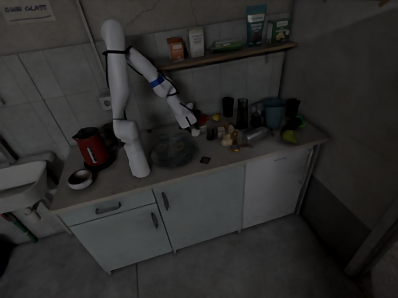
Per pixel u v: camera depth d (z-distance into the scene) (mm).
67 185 1189
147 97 1449
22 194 1181
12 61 1140
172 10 1211
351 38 1048
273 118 1370
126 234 1358
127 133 999
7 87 1201
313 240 1674
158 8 1188
